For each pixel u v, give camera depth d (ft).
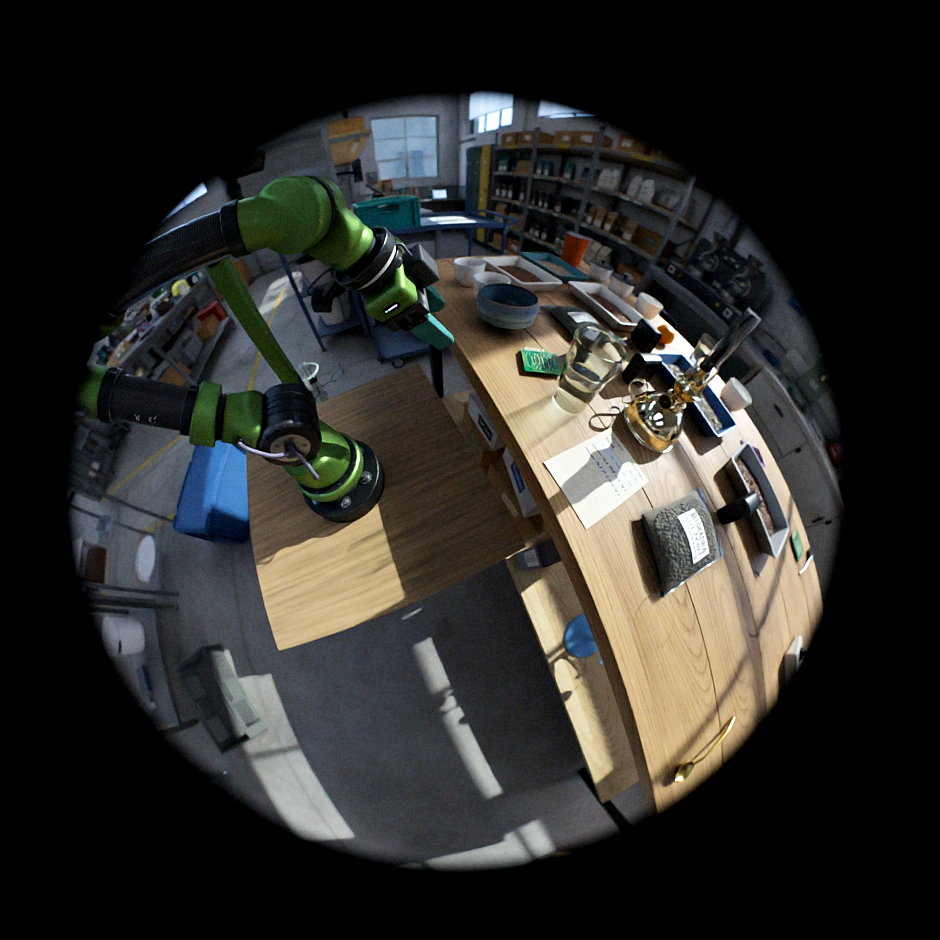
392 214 2.319
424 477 1.573
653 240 3.331
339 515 1.312
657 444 1.006
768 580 0.705
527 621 3.311
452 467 1.603
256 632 3.032
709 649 0.625
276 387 0.812
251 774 1.643
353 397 1.860
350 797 1.821
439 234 4.039
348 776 2.049
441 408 1.801
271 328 6.768
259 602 3.263
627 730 0.593
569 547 0.871
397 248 0.514
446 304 1.545
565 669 2.244
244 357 6.113
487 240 9.146
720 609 0.697
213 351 6.652
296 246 0.346
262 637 3.010
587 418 1.115
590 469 0.995
